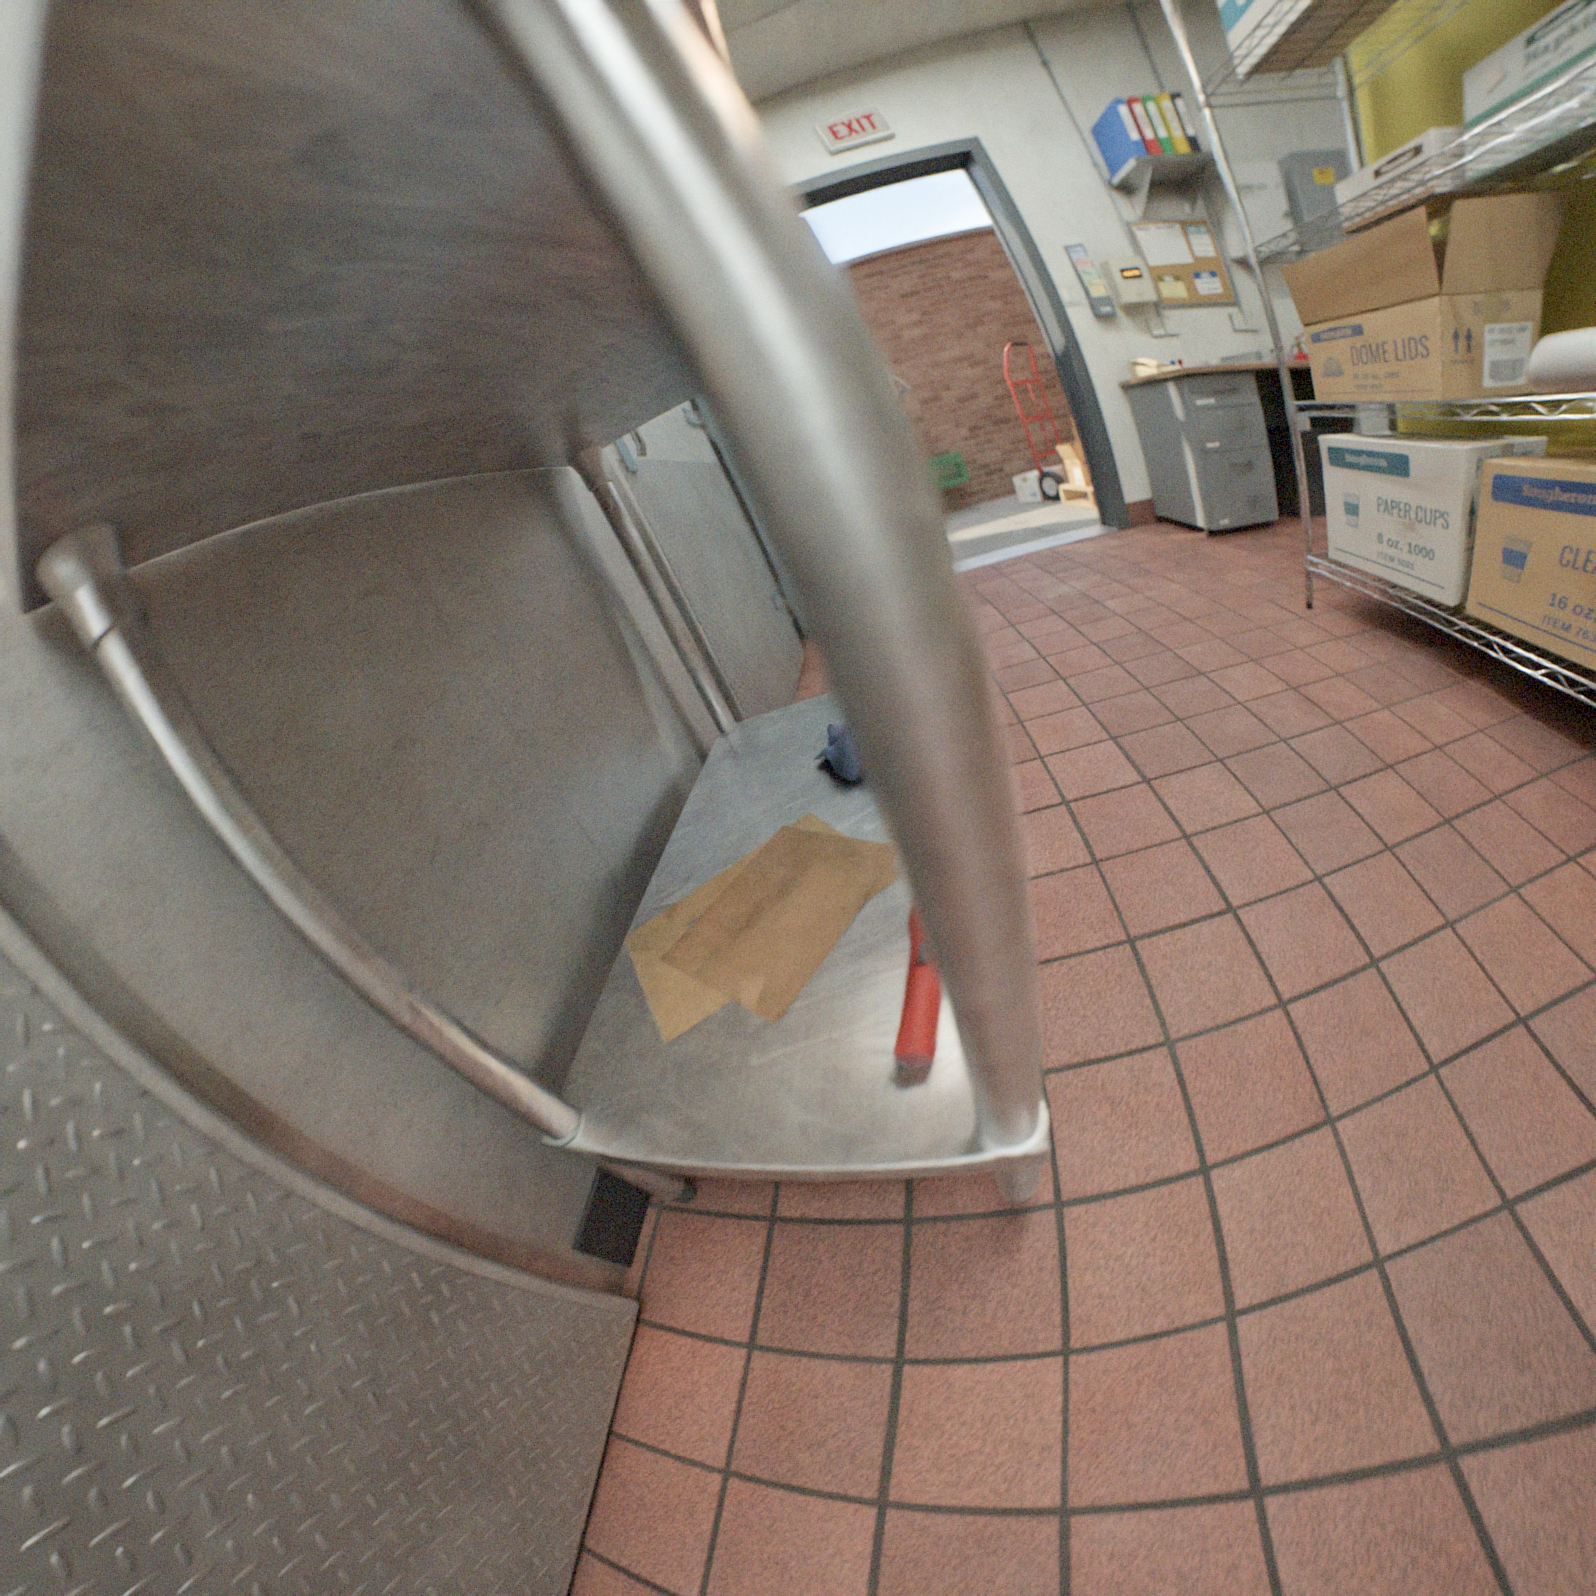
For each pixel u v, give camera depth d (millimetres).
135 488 123
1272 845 539
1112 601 1378
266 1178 179
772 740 932
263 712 301
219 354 102
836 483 85
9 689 97
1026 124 794
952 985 173
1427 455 325
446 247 142
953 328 3149
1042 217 1119
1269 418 1343
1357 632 717
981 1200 413
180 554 217
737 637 1323
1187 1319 213
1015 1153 263
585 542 827
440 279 167
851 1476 207
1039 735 1005
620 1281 452
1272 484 1243
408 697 452
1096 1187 367
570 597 756
